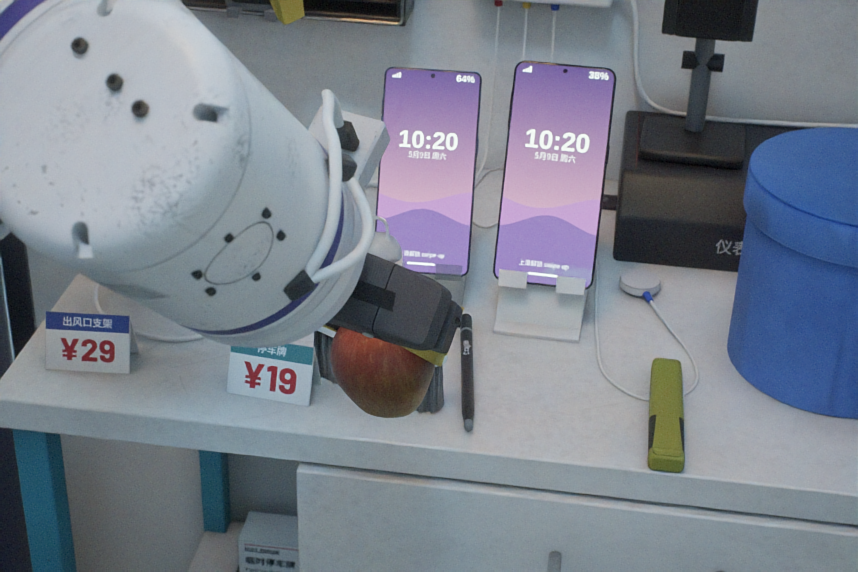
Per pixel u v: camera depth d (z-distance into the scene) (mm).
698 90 1189
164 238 495
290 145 551
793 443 965
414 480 965
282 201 544
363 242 591
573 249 1066
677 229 1155
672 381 1002
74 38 509
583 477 944
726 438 968
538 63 1060
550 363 1042
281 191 541
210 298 556
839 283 943
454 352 1051
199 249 514
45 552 1063
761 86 1242
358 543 994
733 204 1150
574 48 1250
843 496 921
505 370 1032
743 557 951
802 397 994
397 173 1078
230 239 520
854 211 932
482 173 1313
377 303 681
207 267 529
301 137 571
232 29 1289
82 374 1013
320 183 581
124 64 504
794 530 934
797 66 1229
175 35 502
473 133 1071
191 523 1612
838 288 945
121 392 995
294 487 1564
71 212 495
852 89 1231
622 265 1171
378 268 684
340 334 822
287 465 1551
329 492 976
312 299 607
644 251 1169
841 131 1043
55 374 1012
